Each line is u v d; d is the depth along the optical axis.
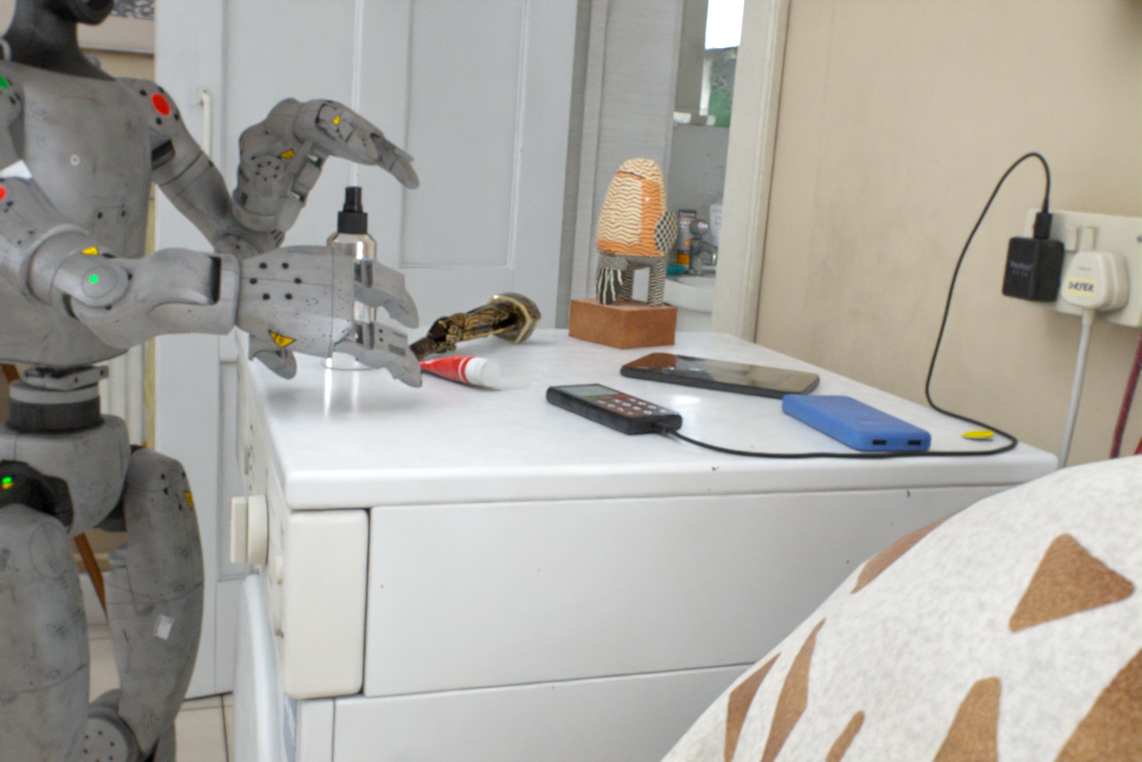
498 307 1.228
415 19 2.144
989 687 0.542
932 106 1.218
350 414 0.880
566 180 2.402
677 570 0.823
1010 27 1.105
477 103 2.238
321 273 0.857
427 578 0.761
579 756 0.829
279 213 1.180
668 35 2.409
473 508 0.761
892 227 1.284
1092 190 1.007
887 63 1.294
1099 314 0.948
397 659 0.766
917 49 1.242
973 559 0.605
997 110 1.122
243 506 0.870
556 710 0.814
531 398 0.984
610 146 2.418
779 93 1.517
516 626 0.790
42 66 1.071
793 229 1.488
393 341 0.879
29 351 1.113
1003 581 0.576
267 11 2.012
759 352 1.321
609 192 1.290
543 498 0.776
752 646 0.858
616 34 2.372
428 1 2.149
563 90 2.308
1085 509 0.570
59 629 1.092
